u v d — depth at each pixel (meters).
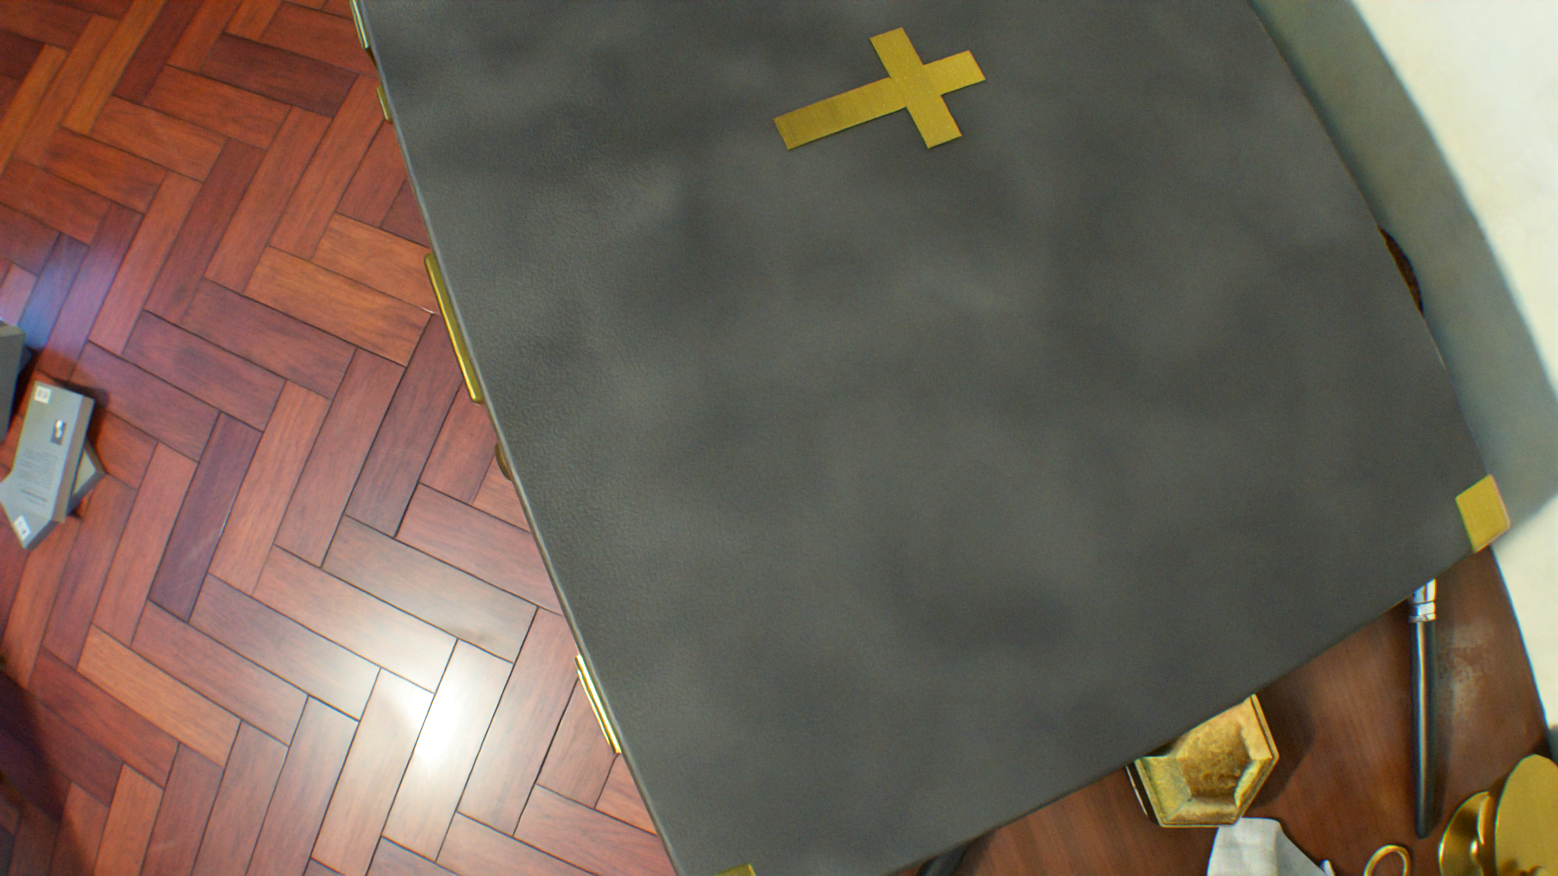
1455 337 0.456
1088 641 0.299
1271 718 0.453
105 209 1.380
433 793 1.207
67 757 1.207
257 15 1.443
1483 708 0.449
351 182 1.377
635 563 0.305
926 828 0.288
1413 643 0.447
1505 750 0.444
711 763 0.293
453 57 0.341
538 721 1.227
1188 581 0.302
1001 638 0.299
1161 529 0.305
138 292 1.350
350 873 1.183
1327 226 0.326
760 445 0.312
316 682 1.236
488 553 1.270
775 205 0.328
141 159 1.396
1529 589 0.447
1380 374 0.315
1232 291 0.321
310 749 1.217
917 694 0.296
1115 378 0.315
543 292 0.322
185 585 1.261
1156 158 0.331
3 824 1.181
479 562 1.268
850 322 0.319
